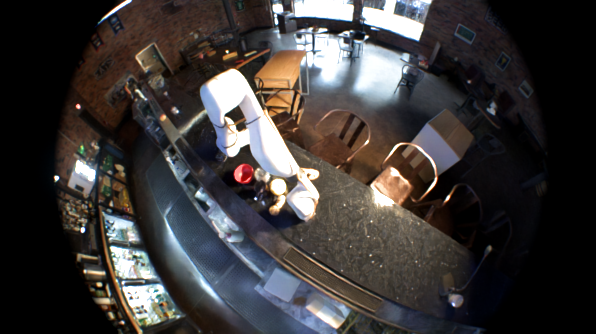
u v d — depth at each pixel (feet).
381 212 2.438
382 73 10.934
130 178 7.479
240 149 3.318
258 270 2.913
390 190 3.696
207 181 3.027
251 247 3.213
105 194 4.154
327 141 4.594
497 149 6.422
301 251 2.283
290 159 1.346
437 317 1.230
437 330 1.053
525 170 4.765
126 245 3.537
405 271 1.865
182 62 17.159
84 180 2.614
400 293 1.682
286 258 2.226
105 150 5.654
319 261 2.181
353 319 1.991
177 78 15.367
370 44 15.177
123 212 4.675
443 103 8.998
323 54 13.084
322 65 11.711
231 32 12.991
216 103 0.876
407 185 3.707
